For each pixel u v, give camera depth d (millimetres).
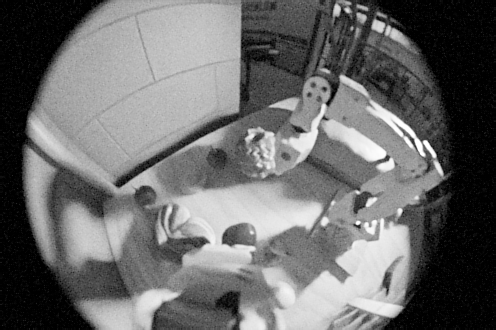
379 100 2332
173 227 217
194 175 308
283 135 150
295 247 238
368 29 611
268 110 495
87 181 197
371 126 75
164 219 226
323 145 278
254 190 311
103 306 77
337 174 303
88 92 183
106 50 149
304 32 1519
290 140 146
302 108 111
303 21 1357
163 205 259
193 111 495
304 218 272
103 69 178
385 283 140
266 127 436
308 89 90
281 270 213
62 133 167
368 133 80
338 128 270
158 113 399
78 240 125
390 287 119
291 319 148
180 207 245
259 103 1432
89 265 116
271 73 2110
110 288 124
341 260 198
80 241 129
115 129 318
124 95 274
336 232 221
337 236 216
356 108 75
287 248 238
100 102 229
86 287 75
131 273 185
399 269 132
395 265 147
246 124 442
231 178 327
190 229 213
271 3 1405
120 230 236
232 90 539
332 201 277
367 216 127
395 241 201
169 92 373
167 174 329
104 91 219
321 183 322
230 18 276
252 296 52
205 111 534
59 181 131
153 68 280
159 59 271
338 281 183
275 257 199
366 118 74
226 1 216
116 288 139
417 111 1637
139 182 313
